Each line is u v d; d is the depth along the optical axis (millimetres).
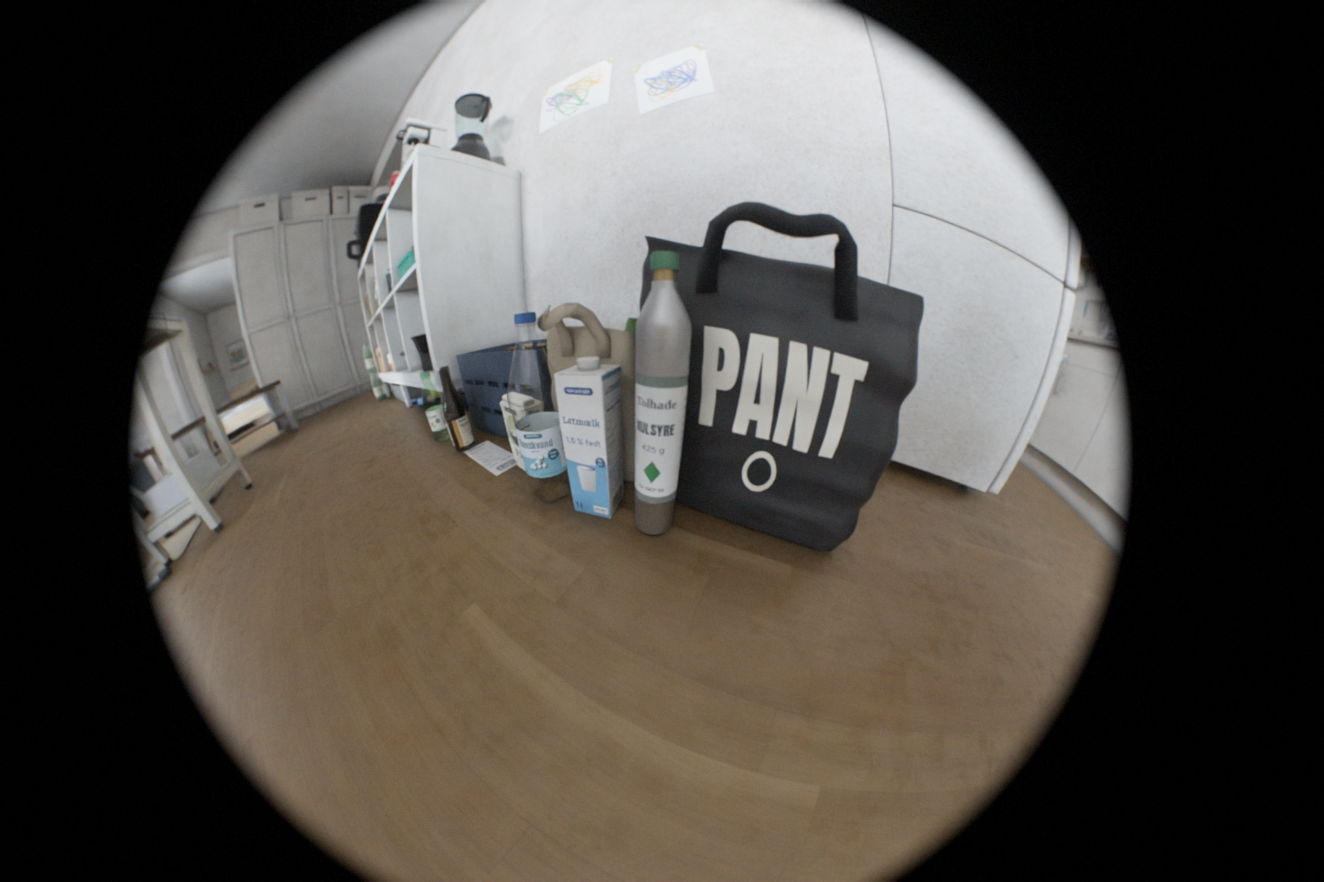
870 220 246
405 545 315
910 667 130
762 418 277
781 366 238
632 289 602
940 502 358
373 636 177
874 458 209
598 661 209
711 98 221
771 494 314
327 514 341
